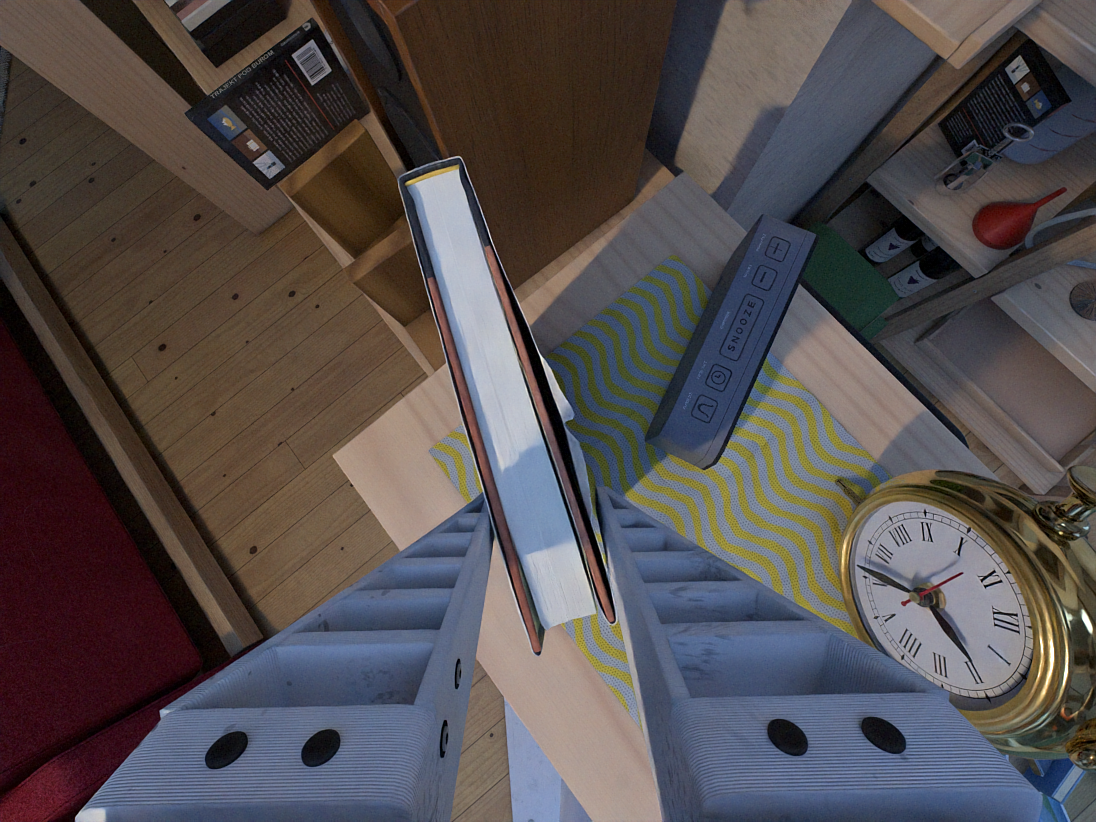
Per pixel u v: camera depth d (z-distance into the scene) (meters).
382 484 0.351
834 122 0.633
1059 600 0.183
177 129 1.149
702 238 0.363
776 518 0.324
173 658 1.075
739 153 0.539
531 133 0.364
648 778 0.306
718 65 0.481
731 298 0.277
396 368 1.438
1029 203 0.849
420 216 0.143
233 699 0.068
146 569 1.177
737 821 0.050
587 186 0.494
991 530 0.205
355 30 0.374
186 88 1.285
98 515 1.164
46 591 0.951
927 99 0.790
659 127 0.625
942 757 0.052
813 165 0.788
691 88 0.532
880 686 0.066
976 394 1.188
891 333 1.211
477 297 0.137
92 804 0.050
